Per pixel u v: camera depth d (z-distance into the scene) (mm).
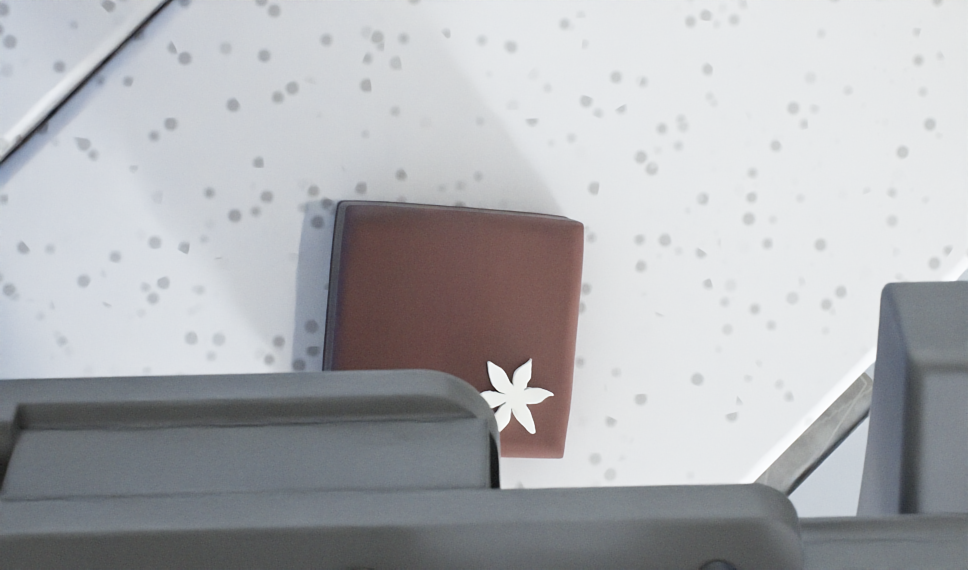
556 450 354
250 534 160
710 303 366
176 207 352
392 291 348
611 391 365
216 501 163
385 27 355
